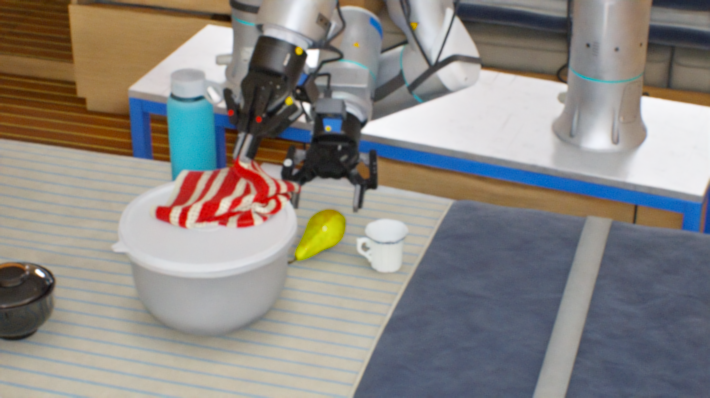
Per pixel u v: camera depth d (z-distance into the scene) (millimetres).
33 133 3801
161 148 3732
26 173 2429
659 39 3154
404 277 2155
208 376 1946
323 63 2161
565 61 3232
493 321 2040
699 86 3174
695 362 1959
